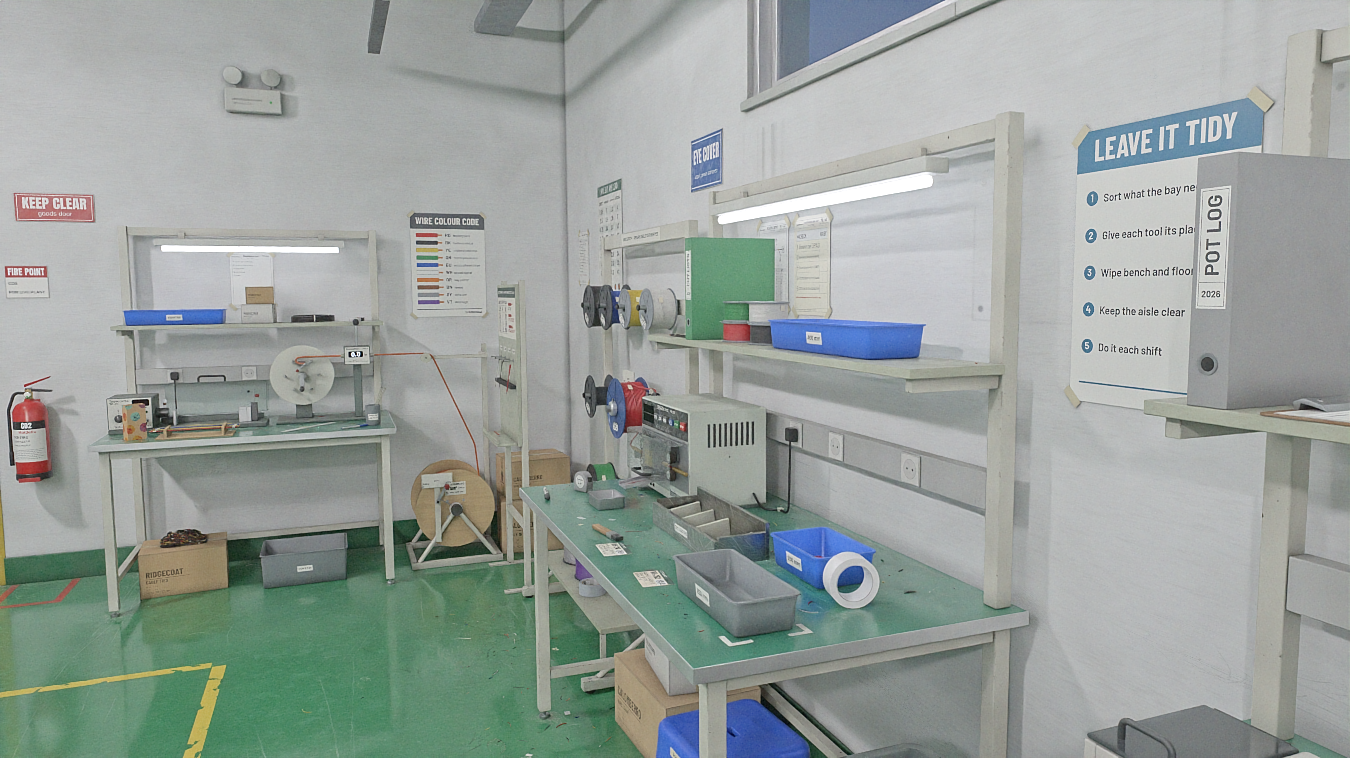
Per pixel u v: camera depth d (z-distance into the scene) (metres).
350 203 4.896
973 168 1.959
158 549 4.298
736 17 3.050
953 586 1.962
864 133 2.351
